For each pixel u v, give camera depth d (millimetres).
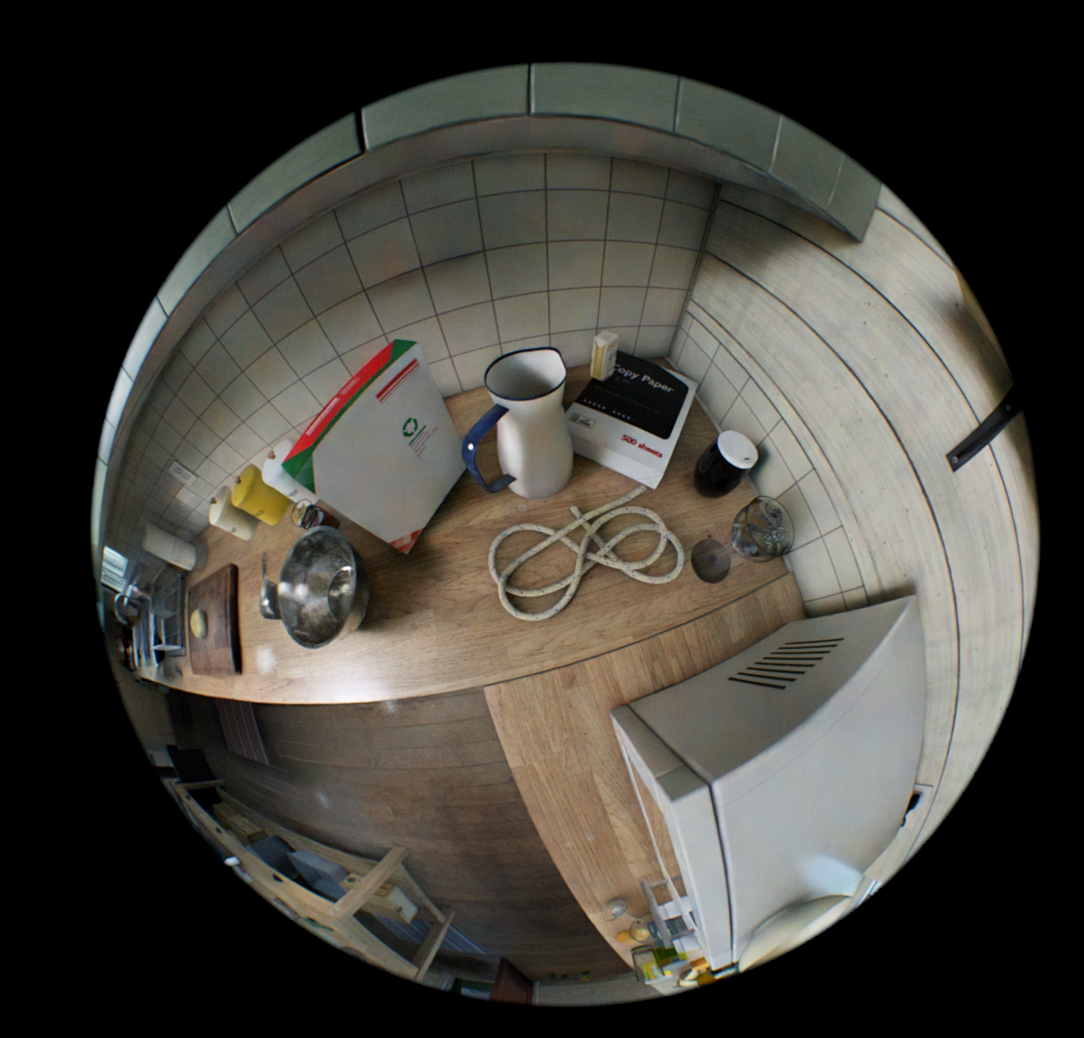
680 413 522
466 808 953
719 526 496
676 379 559
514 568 455
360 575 380
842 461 302
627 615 443
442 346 471
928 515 161
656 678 408
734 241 277
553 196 235
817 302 216
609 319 519
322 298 254
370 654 408
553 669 416
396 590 450
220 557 450
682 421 515
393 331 393
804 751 123
